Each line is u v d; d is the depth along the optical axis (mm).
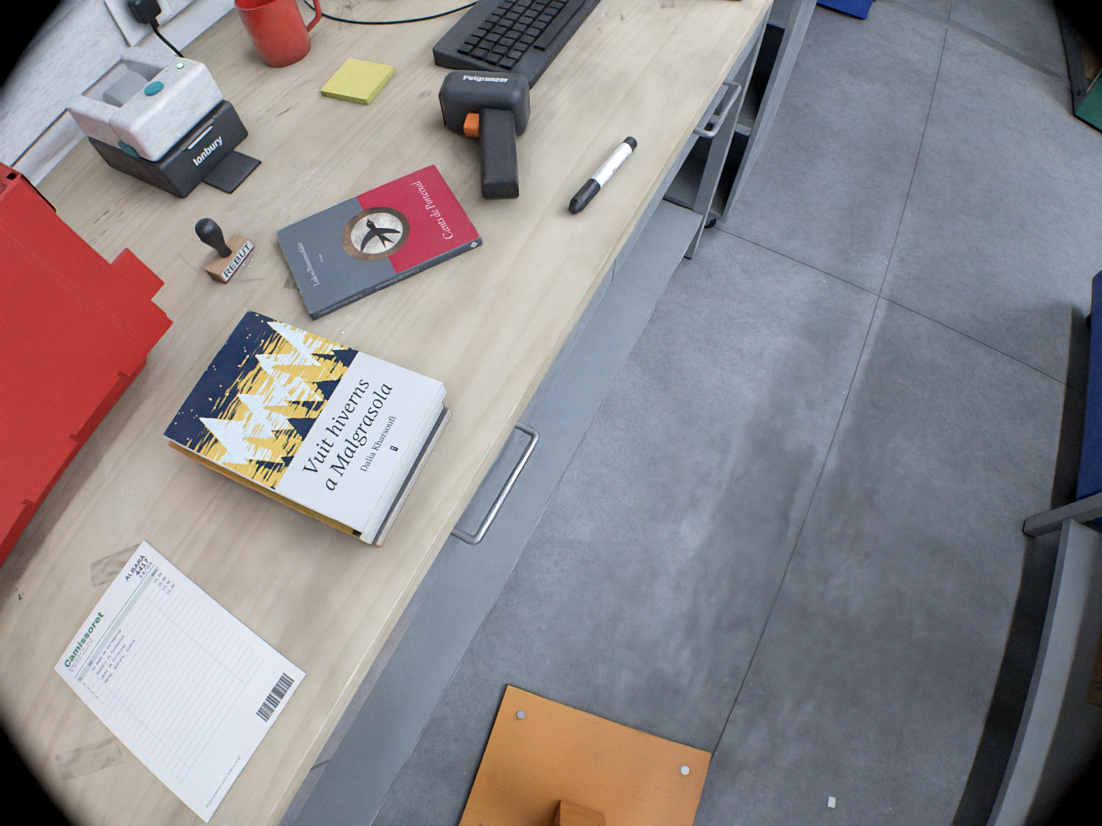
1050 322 1625
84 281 411
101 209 659
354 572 480
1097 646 1076
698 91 723
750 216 1784
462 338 573
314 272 592
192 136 627
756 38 1022
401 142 688
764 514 1399
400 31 787
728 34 778
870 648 1265
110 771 408
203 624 460
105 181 680
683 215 1531
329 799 983
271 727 429
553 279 601
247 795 407
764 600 1316
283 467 450
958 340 1598
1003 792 980
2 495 400
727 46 766
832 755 1174
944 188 1846
